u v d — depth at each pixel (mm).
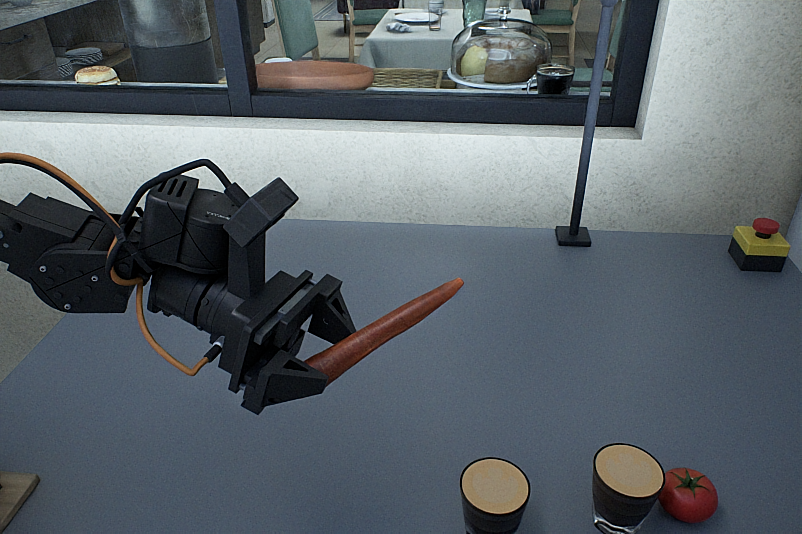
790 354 893
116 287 494
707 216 1298
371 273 1094
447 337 938
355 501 692
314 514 678
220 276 516
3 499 686
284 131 1316
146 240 479
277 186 463
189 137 1351
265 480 718
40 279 483
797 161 1215
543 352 905
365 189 1364
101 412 815
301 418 800
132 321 984
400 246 1173
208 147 1358
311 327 550
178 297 510
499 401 821
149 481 719
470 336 939
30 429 791
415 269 1103
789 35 1099
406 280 1073
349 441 766
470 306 1005
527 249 1157
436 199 1356
